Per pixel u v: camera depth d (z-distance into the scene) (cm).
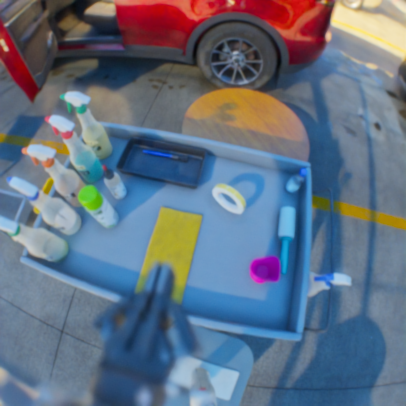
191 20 153.3
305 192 74.5
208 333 96.1
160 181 80.9
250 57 183.0
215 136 125.8
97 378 15.0
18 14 111.7
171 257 69.3
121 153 82.2
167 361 17.2
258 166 85.9
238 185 81.9
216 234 73.6
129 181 81.9
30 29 125.5
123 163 84.1
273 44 159.8
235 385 84.3
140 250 70.6
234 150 81.6
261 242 72.5
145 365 17.2
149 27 166.2
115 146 89.2
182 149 85.3
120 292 64.4
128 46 188.9
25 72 135.2
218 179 82.9
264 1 127.8
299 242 70.3
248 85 199.2
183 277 66.7
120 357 18.1
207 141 82.0
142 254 70.1
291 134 128.6
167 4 144.8
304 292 58.5
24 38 118.2
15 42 113.7
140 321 22.5
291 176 84.2
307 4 122.4
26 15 124.5
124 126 85.0
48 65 157.4
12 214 117.7
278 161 80.5
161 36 173.8
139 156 86.6
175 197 79.3
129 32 173.6
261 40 154.8
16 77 132.1
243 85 200.9
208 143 81.9
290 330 57.7
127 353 18.3
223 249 71.3
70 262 67.7
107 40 195.3
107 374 14.9
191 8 144.6
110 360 18.0
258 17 138.5
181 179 82.3
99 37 196.2
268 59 168.4
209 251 71.0
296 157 120.8
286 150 122.8
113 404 13.0
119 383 14.3
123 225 74.2
